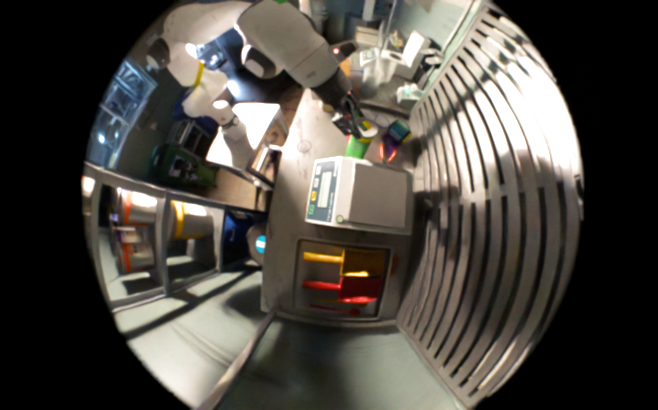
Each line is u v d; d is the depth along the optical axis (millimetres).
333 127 513
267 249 426
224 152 644
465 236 214
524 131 74
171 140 890
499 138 127
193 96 286
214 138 1501
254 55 125
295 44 112
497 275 108
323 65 149
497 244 127
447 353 113
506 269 92
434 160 363
